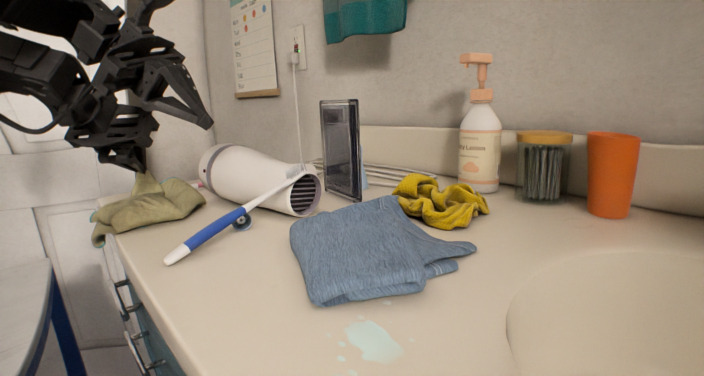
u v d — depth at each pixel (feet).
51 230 3.201
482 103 1.754
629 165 1.273
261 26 3.594
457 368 0.650
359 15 2.200
